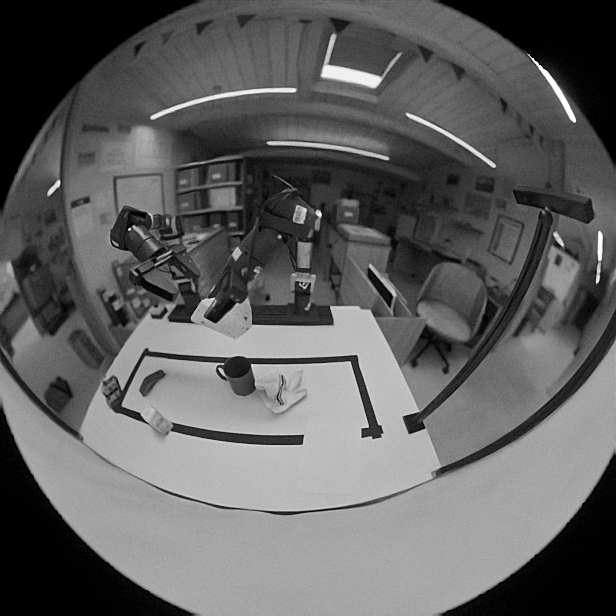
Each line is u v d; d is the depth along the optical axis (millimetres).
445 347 1866
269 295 2450
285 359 623
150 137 851
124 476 131
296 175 3627
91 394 757
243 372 539
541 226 119
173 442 317
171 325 680
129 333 990
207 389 481
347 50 498
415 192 3330
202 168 1742
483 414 1107
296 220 256
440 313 1486
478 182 1694
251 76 767
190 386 474
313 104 1291
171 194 1637
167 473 240
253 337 693
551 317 2022
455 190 2213
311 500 272
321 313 810
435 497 142
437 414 1187
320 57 605
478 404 1206
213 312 286
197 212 1892
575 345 1849
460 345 1902
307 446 379
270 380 517
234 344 651
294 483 305
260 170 2870
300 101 1255
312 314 789
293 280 689
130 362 473
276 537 97
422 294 1601
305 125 1875
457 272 1585
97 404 282
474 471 156
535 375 1361
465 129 1098
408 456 360
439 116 1088
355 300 1439
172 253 299
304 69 749
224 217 2132
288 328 757
